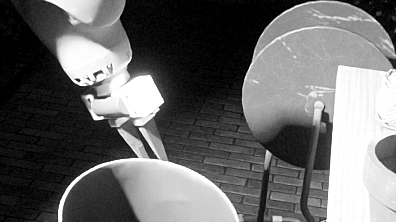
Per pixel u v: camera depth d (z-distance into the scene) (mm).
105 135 3593
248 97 1842
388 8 4890
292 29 1954
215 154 3525
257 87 1827
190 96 4049
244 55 4617
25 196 3093
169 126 3732
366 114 1145
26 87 3975
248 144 3638
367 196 941
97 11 1061
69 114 3750
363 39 1738
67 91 3974
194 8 5291
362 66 1765
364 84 1243
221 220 981
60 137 3540
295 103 1829
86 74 1128
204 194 1011
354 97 1195
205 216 1015
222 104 3999
